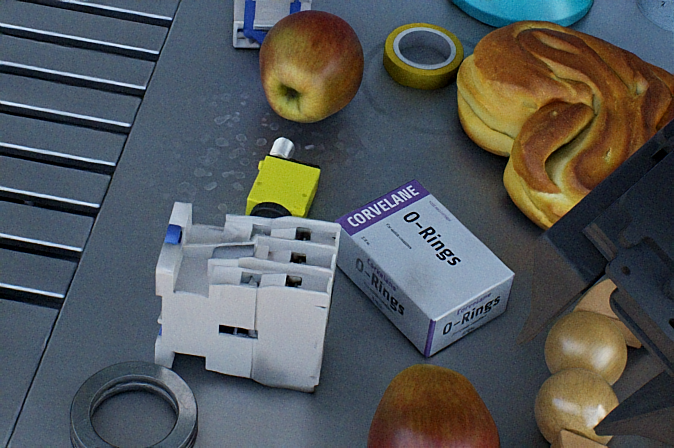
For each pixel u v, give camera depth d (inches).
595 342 30.66
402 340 32.18
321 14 35.77
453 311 31.36
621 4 40.64
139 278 32.80
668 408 19.85
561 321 31.24
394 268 31.98
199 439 30.09
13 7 38.70
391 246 32.40
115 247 33.36
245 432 30.29
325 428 30.50
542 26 37.24
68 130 35.81
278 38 35.42
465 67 36.77
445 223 32.98
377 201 33.28
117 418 30.29
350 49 35.52
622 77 36.15
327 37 35.26
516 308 33.07
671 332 18.73
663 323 18.75
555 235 19.63
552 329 31.30
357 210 33.05
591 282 19.86
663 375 21.59
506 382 31.67
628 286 18.82
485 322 32.60
